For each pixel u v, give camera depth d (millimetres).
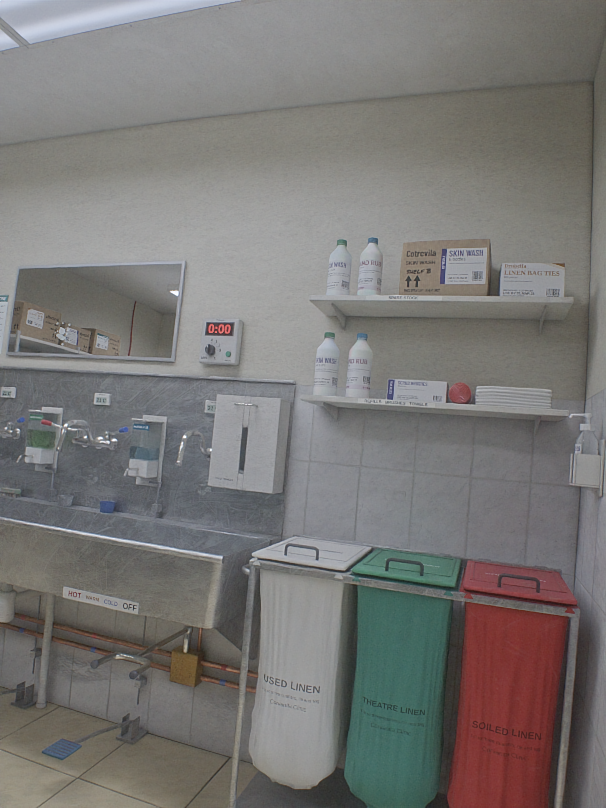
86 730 2269
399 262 2183
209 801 1890
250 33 1961
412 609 1578
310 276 2292
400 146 2231
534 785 1444
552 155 2044
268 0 1713
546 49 1893
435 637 1565
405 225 2191
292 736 1640
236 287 2391
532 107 2084
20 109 2560
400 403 1889
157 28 1968
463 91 2174
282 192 2371
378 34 1911
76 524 2378
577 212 1997
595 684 1419
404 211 2198
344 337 2221
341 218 2277
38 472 2599
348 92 2257
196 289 2451
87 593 1888
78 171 2732
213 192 2477
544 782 1458
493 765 1475
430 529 2043
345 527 2140
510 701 1478
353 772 1589
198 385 2384
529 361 1998
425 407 1863
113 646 2398
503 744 1468
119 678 2372
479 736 1496
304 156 2358
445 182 2159
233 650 2227
